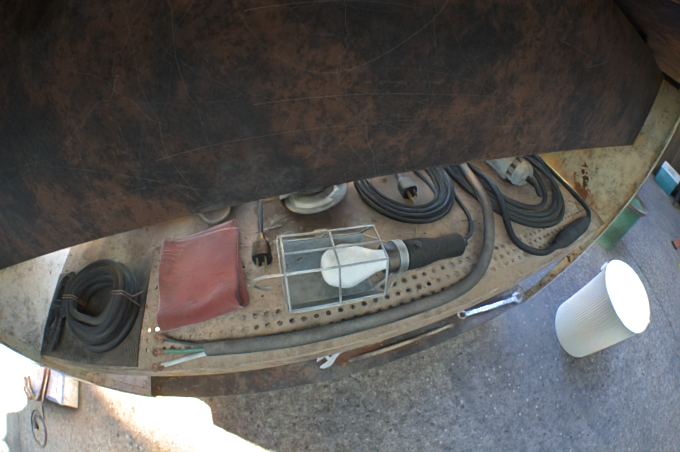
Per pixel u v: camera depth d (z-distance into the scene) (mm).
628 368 481
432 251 314
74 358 195
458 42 105
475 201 442
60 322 217
